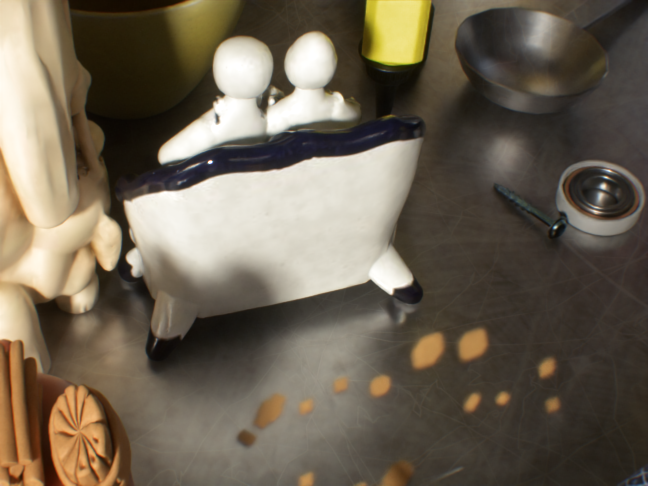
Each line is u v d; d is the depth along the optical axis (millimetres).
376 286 454
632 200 476
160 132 497
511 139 504
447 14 551
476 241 470
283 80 519
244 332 439
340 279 435
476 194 485
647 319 451
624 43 544
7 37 328
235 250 401
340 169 386
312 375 429
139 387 422
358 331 441
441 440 415
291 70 380
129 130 497
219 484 401
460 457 412
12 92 336
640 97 523
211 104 508
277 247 406
